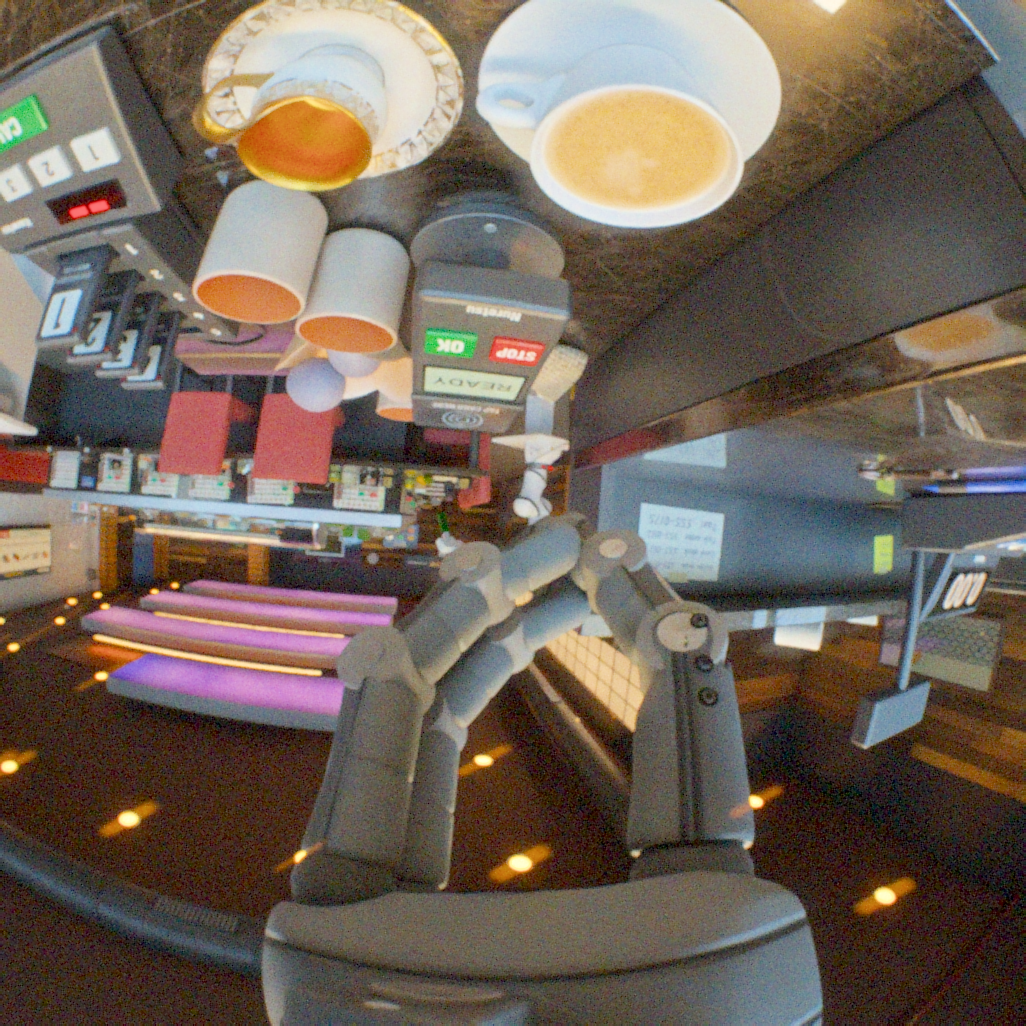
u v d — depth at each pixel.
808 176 0.171
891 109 0.099
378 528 8.279
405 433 2.961
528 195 0.239
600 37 0.109
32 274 0.830
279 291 0.269
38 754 1.585
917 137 0.101
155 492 2.466
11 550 3.711
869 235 0.152
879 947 0.977
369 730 0.064
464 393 0.319
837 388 0.188
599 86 0.102
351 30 0.099
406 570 11.020
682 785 0.053
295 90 0.099
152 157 0.127
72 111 0.066
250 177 0.194
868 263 0.157
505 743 3.725
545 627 0.105
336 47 0.108
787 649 3.115
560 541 0.095
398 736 0.066
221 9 0.066
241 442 2.640
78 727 2.162
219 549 8.918
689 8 0.082
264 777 2.539
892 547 0.786
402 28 0.097
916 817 1.709
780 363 0.232
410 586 11.043
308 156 0.155
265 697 3.330
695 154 0.132
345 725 0.066
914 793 1.800
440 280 0.208
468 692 0.092
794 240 0.207
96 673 3.164
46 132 0.066
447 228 0.263
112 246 0.170
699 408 0.319
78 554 5.629
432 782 0.075
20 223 0.107
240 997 0.776
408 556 11.016
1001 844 1.017
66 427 2.231
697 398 0.323
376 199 0.240
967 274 0.103
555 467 6.579
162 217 0.182
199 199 0.202
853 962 0.957
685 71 0.111
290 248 0.214
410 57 0.120
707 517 0.657
